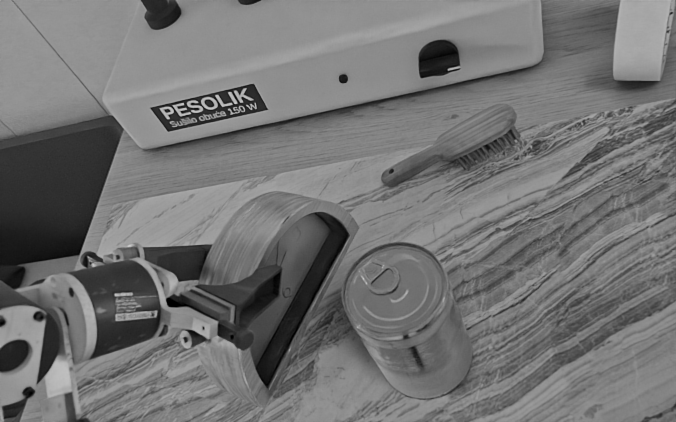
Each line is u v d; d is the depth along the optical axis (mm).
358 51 618
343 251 572
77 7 909
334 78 648
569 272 495
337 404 493
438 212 571
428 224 567
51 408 358
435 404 468
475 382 467
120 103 696
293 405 506
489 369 470
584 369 447
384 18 607
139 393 563
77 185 1152
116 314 370
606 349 451
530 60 616
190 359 567
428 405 469
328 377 510
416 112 659
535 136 586
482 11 576
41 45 969
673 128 542
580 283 486
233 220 498
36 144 1075
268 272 454
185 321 389
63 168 1118
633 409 422
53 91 1046
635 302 464
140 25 764
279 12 677
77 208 1205
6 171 1136
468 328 495
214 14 720
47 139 1063
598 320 465
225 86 666
